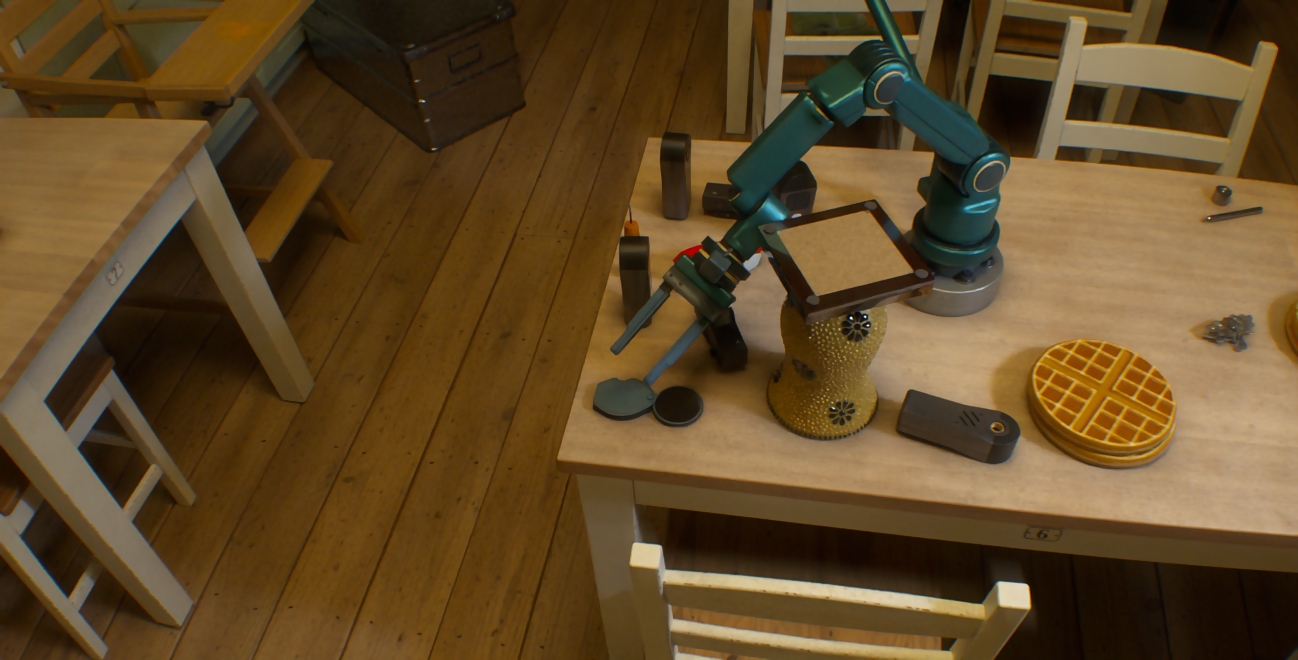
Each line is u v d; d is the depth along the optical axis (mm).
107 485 2082
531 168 2821
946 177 1196
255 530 1983
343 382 2261
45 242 1493
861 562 1353
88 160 1652
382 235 2639
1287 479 1061
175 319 2446
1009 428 1090
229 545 1960
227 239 1844
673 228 1427
